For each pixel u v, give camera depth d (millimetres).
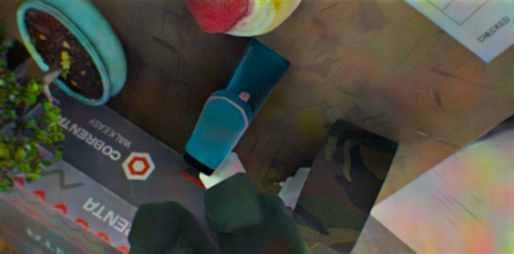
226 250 135
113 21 469
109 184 544
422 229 602
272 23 332
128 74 521
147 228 144
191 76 476
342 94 404
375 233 2119
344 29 357
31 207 542
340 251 384
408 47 344
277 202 145
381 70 369
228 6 307
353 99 402
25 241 667
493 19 296
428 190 547
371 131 419
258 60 409
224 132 374
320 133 450
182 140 566
